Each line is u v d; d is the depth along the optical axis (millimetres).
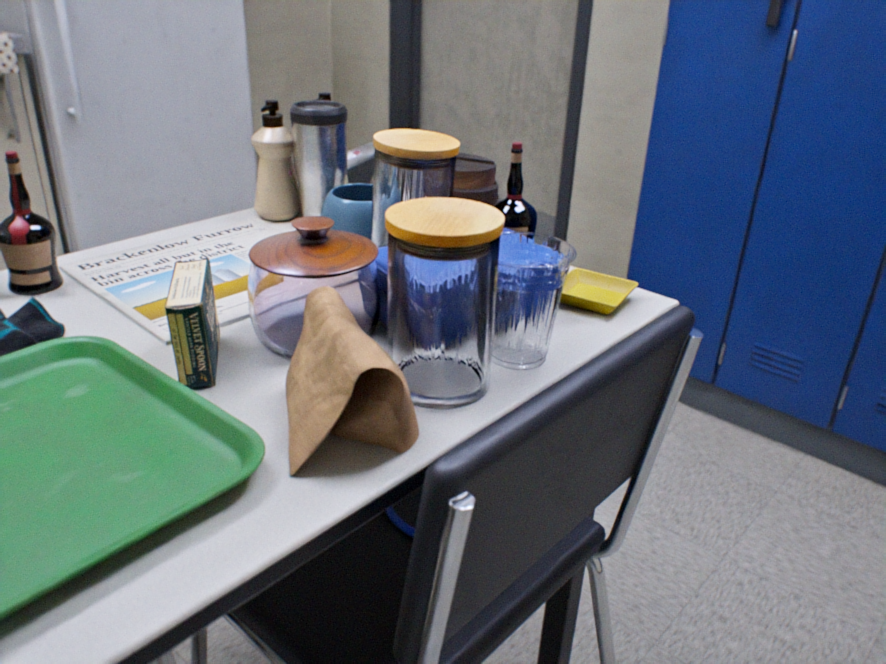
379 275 814
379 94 3117
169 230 1096
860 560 1577
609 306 866
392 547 922
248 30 2904
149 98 2048
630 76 2351
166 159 2145
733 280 1872
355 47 3122
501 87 2827
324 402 591
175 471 593
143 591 487
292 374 653
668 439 1957
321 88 3257
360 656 778
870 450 1803
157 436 634
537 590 872
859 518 1698
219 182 2301
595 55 2408
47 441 622
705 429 2004
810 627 1413
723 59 1715
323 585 863
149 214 2163
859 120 1568
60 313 843
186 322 675
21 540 519
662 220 1950
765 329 1856
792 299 1787
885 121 1536
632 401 746
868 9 1491
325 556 904
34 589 456
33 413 658
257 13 2908
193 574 502
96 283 908
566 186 2630
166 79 2066
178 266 747
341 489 586
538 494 666
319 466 611
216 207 2323
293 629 806
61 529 530
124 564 507
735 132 1750
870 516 1705
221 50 2159
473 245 620
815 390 1820
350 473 604
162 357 762
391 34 2949
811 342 1789
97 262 967
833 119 1601
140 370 703
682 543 1609
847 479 1827
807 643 1379
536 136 2792
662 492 1762
